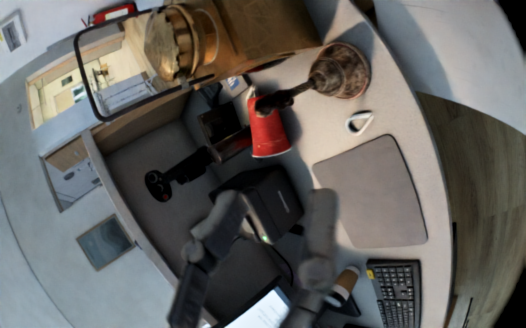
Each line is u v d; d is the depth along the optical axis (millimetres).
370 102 261
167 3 1592
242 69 255
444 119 608
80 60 143
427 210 244
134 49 2932
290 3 229
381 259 364
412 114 216
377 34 201
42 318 968
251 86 431
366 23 202
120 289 2045
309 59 302
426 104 660
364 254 402
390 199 297
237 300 706
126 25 2769
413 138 229
